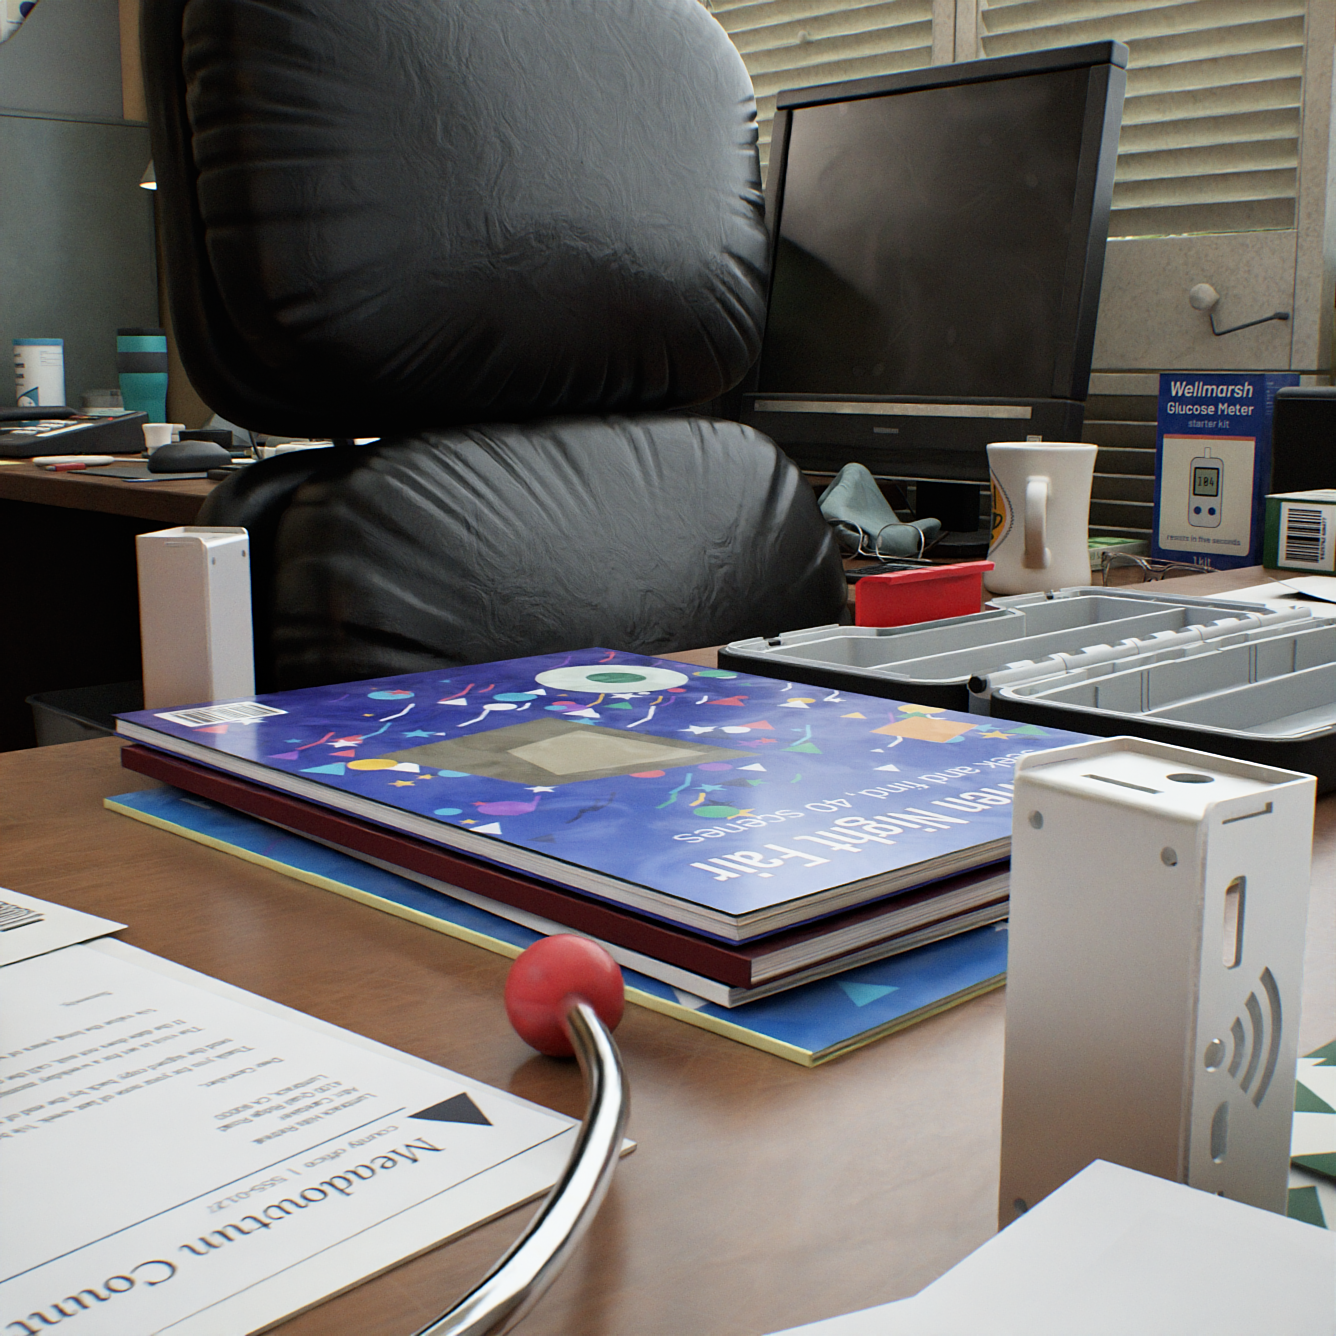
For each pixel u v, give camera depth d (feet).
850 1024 1.113
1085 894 0.780
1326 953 1.268
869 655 2.331
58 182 10.521
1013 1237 0.650
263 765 1.556
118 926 1.315
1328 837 1.577
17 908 1.357
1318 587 3.229
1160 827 0.741
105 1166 0.926
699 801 1.416
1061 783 0.788
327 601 2.990
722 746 1.623
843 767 1.537
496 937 1.283
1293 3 5.209
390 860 1.398
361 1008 1.166
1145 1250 0.631
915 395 5.599
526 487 3.338
